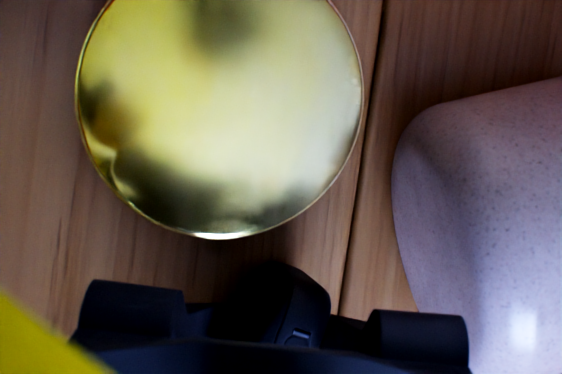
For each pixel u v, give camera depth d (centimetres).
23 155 27.9
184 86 25.1
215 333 27.7
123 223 28.7
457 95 30.4
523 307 23.1
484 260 23.3
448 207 24.5
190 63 25.0
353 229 30.3
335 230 30.1
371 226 30.3
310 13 25.7
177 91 25.1
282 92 25.7
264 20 25.4
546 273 22.9
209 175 25.5
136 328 20.7
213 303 27.8
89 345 19.6
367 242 30.4
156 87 25.0
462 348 20.9
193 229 25.8
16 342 5.6
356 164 30.0
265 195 26.0
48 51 27.7
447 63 30.3
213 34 25.1
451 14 30.1
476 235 23.4
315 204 29.9
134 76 24.9
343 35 26.0
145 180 25.3
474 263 23.6
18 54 27.5
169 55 24.9
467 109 25.1
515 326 23.4
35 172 28.0
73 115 28.0
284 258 29.9
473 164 23.6
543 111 24.6
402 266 30.7
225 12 25.1
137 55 24.8
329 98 26.0
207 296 29.5
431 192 25.4
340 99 26.1
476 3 30.2
